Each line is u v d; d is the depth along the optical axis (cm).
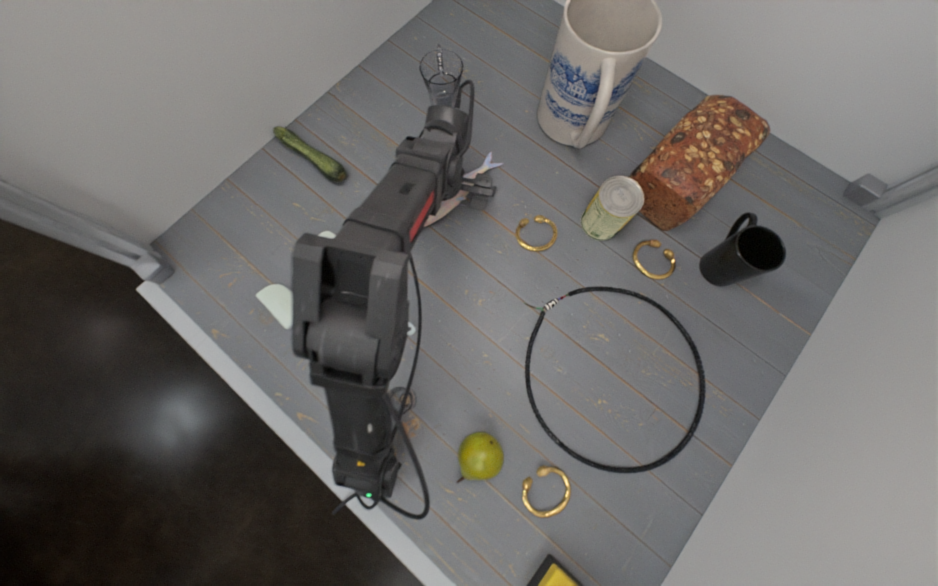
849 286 66.0
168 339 139.9
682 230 71.1
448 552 56.7
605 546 56.9
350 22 73.1
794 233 71.0
